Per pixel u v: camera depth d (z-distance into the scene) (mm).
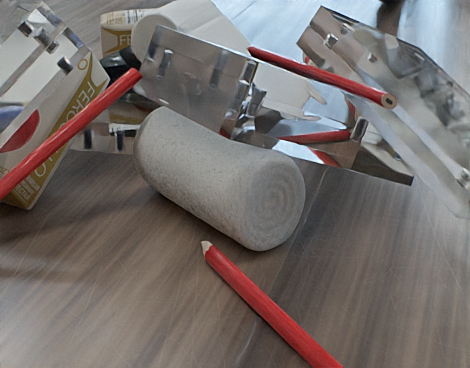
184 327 385
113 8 1009
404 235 464
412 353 362
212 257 431
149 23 586
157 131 490
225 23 642
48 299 408
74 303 405
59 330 383
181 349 369
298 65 473
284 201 450
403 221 479
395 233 466
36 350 368
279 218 450
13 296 410
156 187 494
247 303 404
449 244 452
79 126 475
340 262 438
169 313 396
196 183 453
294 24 912
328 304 401
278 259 442
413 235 463
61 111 500
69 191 524
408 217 484
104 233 472
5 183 456
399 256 442
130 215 493
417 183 527
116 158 572
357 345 369
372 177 536
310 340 357
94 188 528
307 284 419
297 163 559
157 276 428
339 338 375
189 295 411
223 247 455
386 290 411
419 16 949
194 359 362
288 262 439
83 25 933
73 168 558
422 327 380
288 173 447
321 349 351
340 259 441
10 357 363
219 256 427
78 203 508
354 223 478
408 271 427
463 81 721
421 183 526
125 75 492
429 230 468
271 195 444
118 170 553
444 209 492
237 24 916
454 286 412
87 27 923
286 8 987
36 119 492
